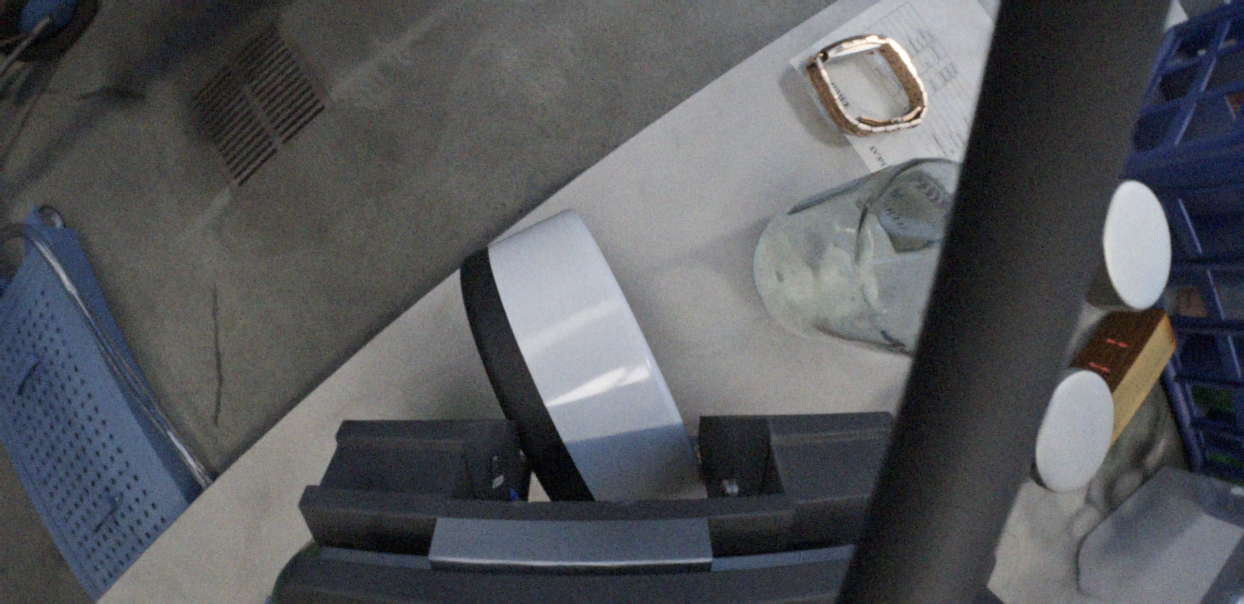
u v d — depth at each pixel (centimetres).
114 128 110.1
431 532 9.0
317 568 7.7
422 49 116.2
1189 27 35.3
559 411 16.8
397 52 115.8
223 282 114.2
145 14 109.5
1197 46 35.8
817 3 122.1
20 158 106.8
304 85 114.4
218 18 111.7
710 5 120.3
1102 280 12.4
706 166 36.7
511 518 8.8
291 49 113.8
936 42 37.7
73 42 107.2
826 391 37.7
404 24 115.7
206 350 114.3
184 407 114.1
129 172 111.0
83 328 93.9
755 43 121.3
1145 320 34.8
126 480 96.1
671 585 7.8
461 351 35.9
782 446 10.6
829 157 37.3
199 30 111.3
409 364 35.7
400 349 35.7
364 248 116.7
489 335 17.3
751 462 12.1
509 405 16.7
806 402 37.6
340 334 116.8
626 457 17.2
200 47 111.6
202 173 113.0
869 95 37.3
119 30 108.8
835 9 37.1
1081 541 40.1
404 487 9.7
